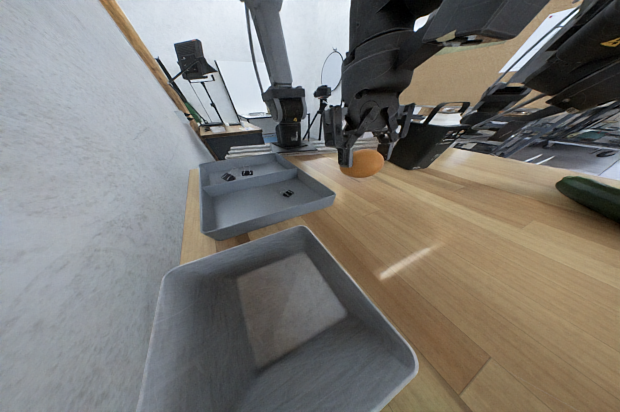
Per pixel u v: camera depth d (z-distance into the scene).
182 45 1.141
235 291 0.126
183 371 0.054
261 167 0.363
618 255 0.154
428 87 1.258
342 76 0.159
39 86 0.205
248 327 0.111
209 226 0.178
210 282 0.100
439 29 0.095
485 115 0.448
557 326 0.109
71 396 0.102
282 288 0.133
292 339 0.105
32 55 0.222
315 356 0.078
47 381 0.098
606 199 0.195
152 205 0.287
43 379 0.097
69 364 0.109
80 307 0.129
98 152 0.237
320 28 2.009
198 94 2.120
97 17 0.597
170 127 0.712
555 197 0.238
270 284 0.136
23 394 0.089
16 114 0.162
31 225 0.128
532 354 0.098
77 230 0.156
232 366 0.077
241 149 0.471
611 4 0.129
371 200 0.243
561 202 0.227
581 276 0.138
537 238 0.174
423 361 0.097
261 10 0.240
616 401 0.083
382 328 0.061
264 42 0.267
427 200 0.240
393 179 0.300
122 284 0.168
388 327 0.054
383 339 0.063
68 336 0.115
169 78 1.489
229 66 1.978
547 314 0.115
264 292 0.131
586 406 0.081
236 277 0.140
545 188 0.260
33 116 0.177
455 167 0.340
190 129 1.260
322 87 1.142
